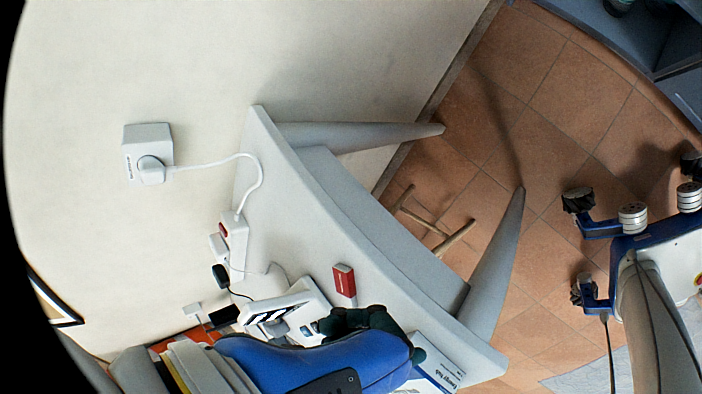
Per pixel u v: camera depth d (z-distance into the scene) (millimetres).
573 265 730
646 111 583
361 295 239
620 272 392
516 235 484
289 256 311
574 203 653
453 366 179
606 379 532
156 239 306
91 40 98
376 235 316
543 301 784
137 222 253
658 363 98
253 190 351
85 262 131
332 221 250
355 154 762
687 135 486
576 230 731
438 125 940
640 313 239
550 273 777
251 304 199
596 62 671
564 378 668
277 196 308
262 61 339
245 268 439
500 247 410
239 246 384
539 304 792
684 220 336
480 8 751
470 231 951
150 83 202
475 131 923
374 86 615
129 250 244
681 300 287
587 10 541
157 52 191
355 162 795
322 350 85
